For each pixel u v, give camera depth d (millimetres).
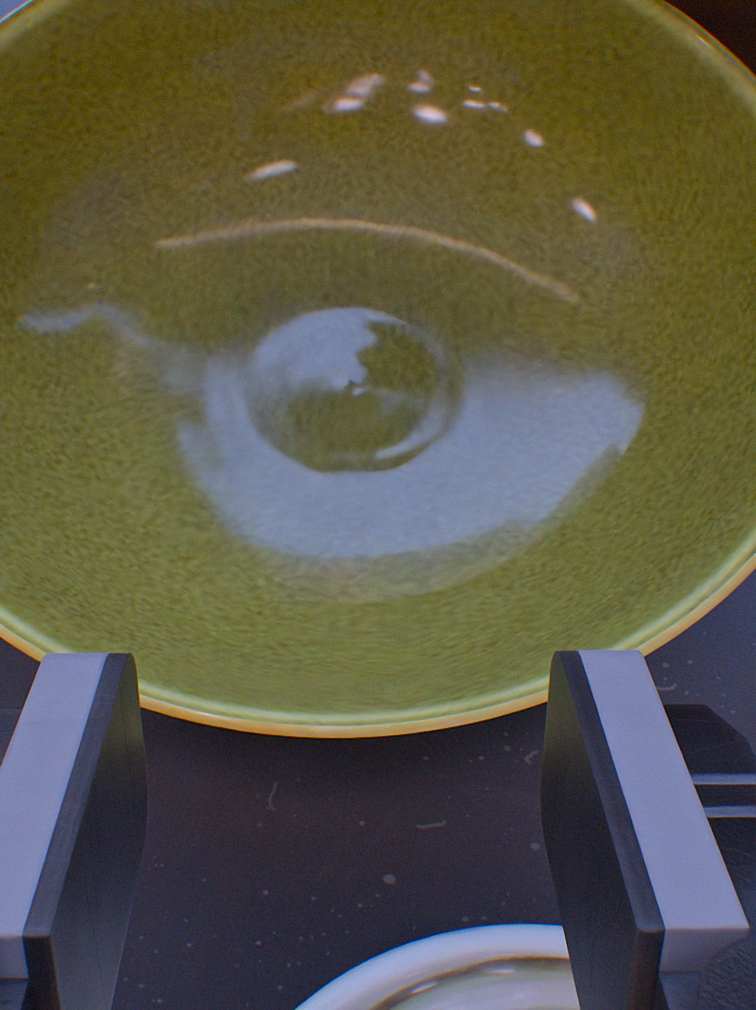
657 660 238
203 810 232
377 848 229
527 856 229
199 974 224
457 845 229
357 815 231
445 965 203
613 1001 91
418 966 202
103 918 101
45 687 108
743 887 92
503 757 234
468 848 229
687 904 85
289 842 230
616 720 104
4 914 84
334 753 234
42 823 92
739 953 80
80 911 92
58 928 85
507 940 203
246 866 229
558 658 114
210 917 226
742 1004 76
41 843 90
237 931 226
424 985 206
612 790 96
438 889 227
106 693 107
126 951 225
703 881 87
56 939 85
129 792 113
